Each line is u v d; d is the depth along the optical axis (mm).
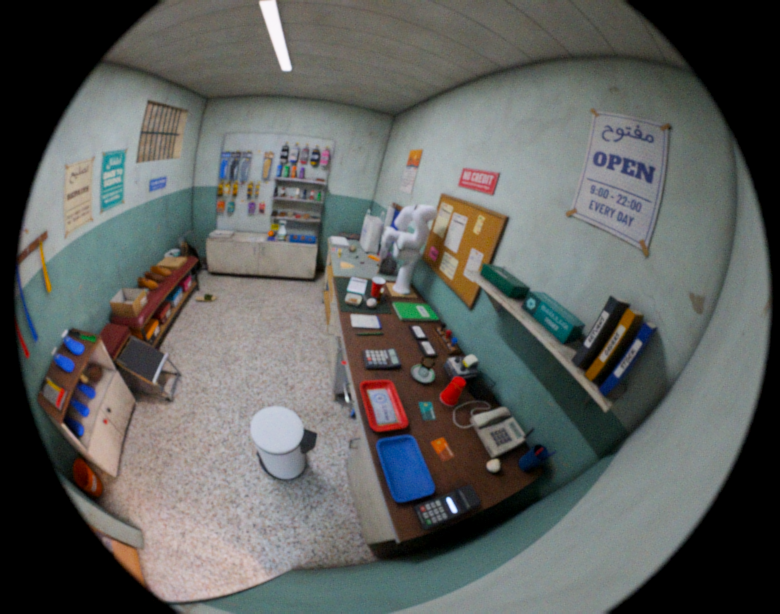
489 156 1048
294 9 424
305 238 2974
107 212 721
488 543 335
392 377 953
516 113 822
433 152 1608
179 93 995
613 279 516
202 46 478
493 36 532
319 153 2538
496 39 548
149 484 510
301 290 2845
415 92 1596
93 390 466
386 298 1533
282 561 560
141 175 1037
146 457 638
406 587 186
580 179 592
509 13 322
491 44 606
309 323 2339
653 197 340
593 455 469
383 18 566
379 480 560
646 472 104
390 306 1457
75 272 456
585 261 616
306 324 2312
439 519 446
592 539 76
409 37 731
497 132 968
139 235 1260
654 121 229
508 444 706
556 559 86
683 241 266
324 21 583
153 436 787
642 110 254
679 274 291
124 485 354
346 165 2743
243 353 1732
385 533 535
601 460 416
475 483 587
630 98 274
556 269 732
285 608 82
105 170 533
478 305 1144
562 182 673
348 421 1508
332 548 720
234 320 2029
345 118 2391
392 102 2008
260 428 880
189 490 663
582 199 599
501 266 1006
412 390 914
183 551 298
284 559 575
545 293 723
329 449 1280
